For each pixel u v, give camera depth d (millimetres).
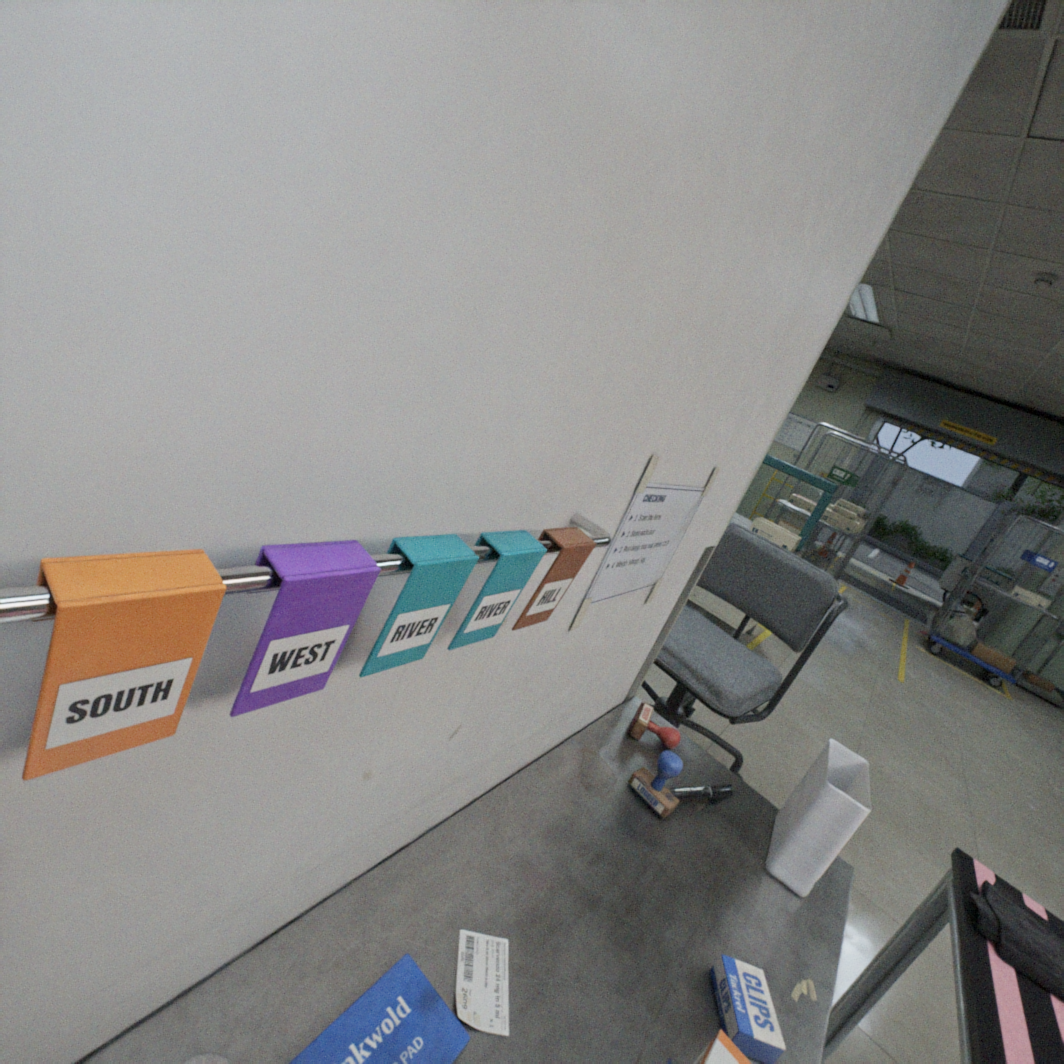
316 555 226
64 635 157
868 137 544
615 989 484
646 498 563
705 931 575
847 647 4973
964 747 3860
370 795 439
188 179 168
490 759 600
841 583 7744
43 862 245
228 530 234
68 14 135
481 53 216
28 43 133
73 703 173
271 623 214
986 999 711
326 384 235
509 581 339
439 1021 399
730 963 523
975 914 859
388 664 298
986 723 4549
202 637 193
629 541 586
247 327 201
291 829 379
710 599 3905
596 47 254
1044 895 2551
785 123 413
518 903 522
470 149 232
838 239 622
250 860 361
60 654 160
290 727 326
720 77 331
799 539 3635
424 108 210
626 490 522
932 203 3026
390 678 380
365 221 214
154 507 207
